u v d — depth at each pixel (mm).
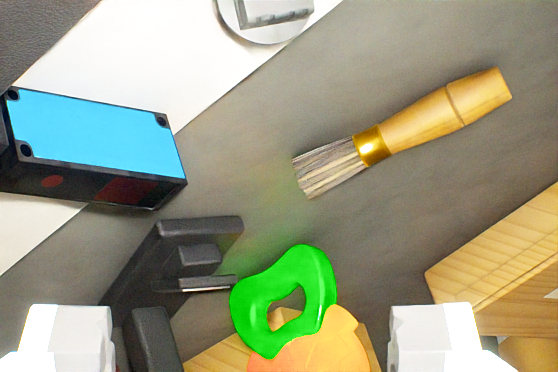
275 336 684
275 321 768
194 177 587
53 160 424
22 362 206
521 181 715
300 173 588
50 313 220
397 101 583
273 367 682
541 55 587
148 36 431
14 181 423
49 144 427
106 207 585
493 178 698
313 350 668
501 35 558
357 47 529
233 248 671
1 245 532
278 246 687
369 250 734
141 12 417
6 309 651
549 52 587
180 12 424
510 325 804
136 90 459
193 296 712
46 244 600
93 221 594
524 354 915
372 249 734
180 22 430
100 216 592
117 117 459
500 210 744
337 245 712
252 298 700
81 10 361
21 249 541
